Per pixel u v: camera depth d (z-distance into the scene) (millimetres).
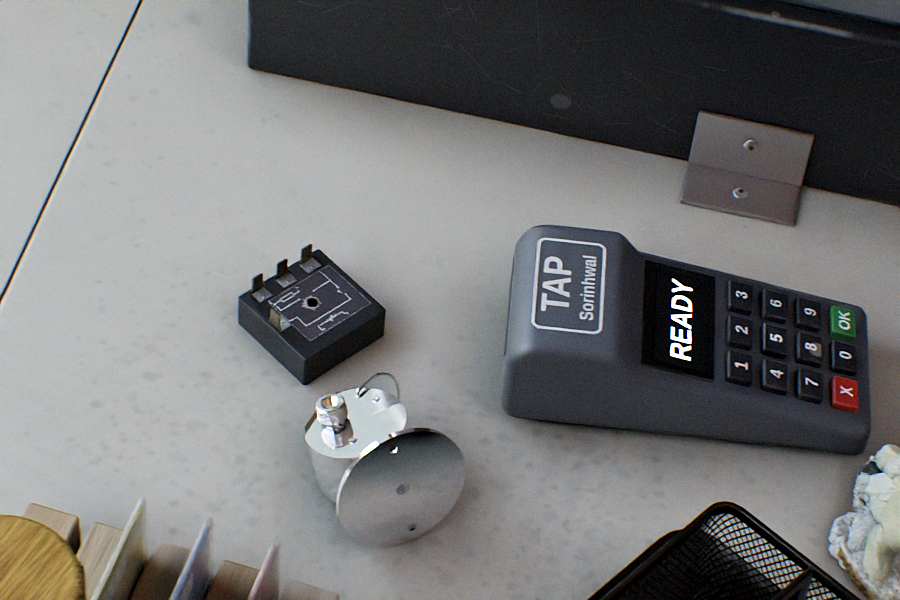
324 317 1145
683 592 1004
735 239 1225
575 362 1096
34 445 1106
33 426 1113
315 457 1079
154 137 1241
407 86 1262
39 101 1252
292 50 1261
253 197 1219
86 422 1117
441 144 1254
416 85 1260
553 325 1102
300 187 1226
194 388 1135
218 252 1193
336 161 1240
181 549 1041
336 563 1076
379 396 1095
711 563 999
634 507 1109
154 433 1116
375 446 1047
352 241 1204
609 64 1219
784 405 1115
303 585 1034
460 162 1246
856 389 1129
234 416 1126
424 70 1251
